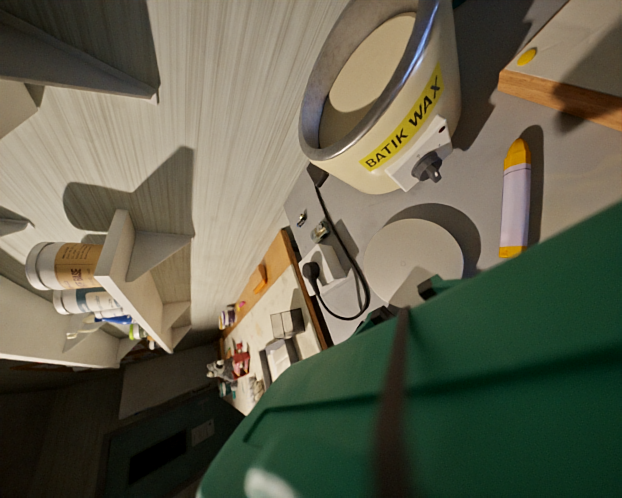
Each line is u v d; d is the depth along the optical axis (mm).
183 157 301
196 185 358
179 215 407
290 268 539
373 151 143
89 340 689
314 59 247
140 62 191
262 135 320
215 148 309
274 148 351
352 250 291
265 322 708
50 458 1454
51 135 212
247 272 826
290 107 294
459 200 172
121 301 346
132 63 189
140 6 160
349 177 193
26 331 411
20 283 393
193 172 332
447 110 137
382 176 183
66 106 197
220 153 320
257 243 641
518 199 129
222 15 184
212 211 435
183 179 336
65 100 192
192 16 177
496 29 145
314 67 177
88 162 253
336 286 321
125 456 1717
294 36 219
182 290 747
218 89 240
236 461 51
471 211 164
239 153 334
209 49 203
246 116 283
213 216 451
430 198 195
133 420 1895
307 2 196
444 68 109
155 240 417
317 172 220
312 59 246
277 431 56
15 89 160
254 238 606
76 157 242
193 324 1287
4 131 154
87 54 169
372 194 260
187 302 866
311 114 203
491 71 149
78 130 219
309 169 235
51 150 224
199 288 790
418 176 165
